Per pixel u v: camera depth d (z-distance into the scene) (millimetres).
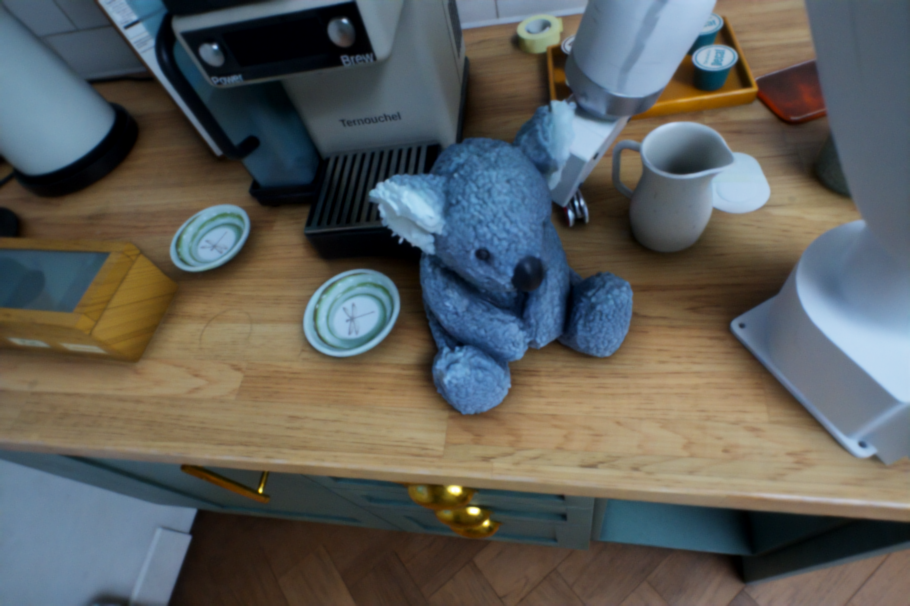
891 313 300
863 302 313
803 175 483
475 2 701
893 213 167
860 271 308
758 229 462
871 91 147
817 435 364
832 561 705
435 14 481
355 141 547
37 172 690
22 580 969
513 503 701
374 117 519
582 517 729
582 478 381
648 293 451
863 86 148
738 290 435
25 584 975
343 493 792
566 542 971
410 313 491
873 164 161
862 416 330
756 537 949
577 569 1154
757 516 944
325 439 439
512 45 686
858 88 150
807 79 540
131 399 504
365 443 430
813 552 761
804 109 519
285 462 437
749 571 1047
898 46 133
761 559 978
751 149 512
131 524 1205
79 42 829
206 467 783
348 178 590
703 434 380
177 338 533
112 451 482
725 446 373
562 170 404
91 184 714
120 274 500
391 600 1197
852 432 346
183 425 476
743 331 409
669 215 427
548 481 386
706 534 993
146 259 528
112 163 716
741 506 377
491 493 673
